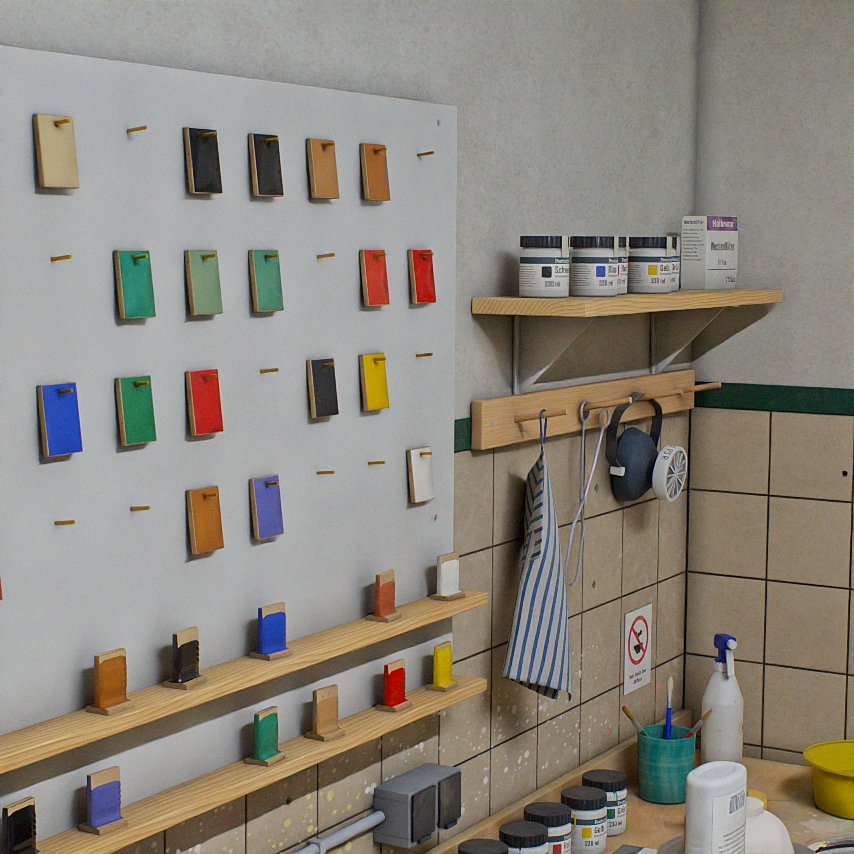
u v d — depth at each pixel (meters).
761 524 3.214
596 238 2.604
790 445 3.174
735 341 3.210
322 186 2.131
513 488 2.695
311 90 2.124
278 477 2.099
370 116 2.236
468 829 2.624
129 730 1.906
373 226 2.257
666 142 3.104
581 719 2.948
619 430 3.008
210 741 2.029
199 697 1.917
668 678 3.049
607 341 2.947
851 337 3.101
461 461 2.555
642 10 2.988
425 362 2.386
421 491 2.369
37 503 1.765
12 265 1.716
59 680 1.808
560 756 2.888
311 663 2.096
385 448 2.312
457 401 2.534
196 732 2.006
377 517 2.306
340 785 2.332
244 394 2.046
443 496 2.448
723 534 3.253
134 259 1.856
